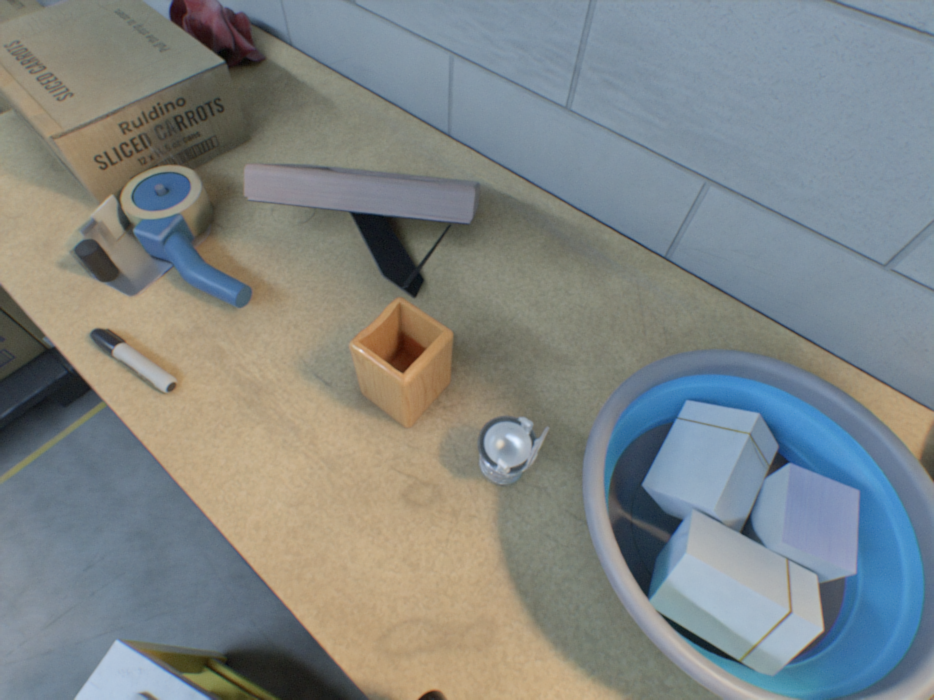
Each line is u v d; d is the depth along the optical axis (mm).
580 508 537
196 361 622
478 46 733
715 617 423
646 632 386
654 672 462
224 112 782
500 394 605
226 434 574
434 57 800
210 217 736
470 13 707
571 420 590
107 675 812
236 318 656
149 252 696
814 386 495
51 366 1475
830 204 559
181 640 1246
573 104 691
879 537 469
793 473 451
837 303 623
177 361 621
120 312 658
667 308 675
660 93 605
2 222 736
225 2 1088
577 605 490
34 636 1245
